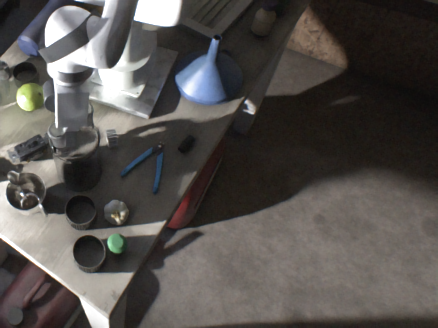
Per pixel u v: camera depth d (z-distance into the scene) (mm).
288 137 1913
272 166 1857
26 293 1504
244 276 1661
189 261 1708
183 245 1740
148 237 971
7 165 1104
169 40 1239
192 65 1126
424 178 1768
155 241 969
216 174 1868
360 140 1871
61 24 710
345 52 1989
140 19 964
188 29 1233
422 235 1669
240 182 1839
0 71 1212
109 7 692
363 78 2013
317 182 1803
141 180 1039
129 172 1053
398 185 1764
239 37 1213
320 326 1560
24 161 1104
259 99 1713
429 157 1806
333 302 1591
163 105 1135
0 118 1178
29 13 2220
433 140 1838
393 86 1976
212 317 1606
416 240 1663
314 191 1787
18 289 1514
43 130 1142
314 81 2035
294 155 1870
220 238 1737
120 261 953
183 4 889
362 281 1614
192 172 1034
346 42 1953
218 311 1614
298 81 2045
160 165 1043
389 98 1950
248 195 1808
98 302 919
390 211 1720
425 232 1673
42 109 1176
